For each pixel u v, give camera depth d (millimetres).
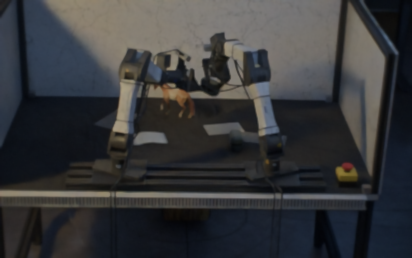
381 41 3101
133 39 3883
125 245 4275
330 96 4010
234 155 3473
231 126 3731
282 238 4383
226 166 3315
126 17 3840
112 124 3710
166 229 4426
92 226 4429
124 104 3180
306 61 3957
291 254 4250
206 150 3507
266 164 3229
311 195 3196
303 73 3981
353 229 4487
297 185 3181
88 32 3862
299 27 3889
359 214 3290
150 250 4241
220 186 3188
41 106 3863
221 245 4304
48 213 4534
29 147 3480
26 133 3599
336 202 3185
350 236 4422
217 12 3846
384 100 3056
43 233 4352
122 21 3847
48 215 4515
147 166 3295
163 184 3176
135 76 3168
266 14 3858
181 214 4490
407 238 4423
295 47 3927
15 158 3386
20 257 3750
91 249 4232
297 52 3938
